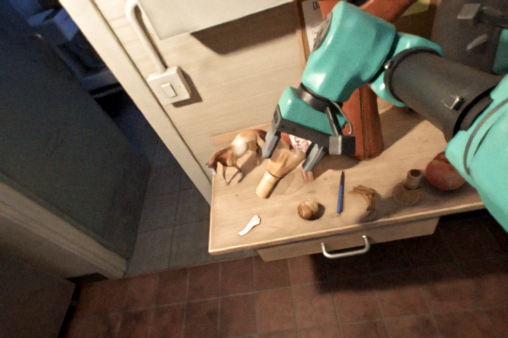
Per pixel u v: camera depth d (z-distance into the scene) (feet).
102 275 6.033
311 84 1.268
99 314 5.755
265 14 2.308
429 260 4.781
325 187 2.591
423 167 2.455
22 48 4.897
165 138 3.181
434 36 2.472
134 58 2.521
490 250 4.648
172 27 1.931
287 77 2.753
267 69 2.678
